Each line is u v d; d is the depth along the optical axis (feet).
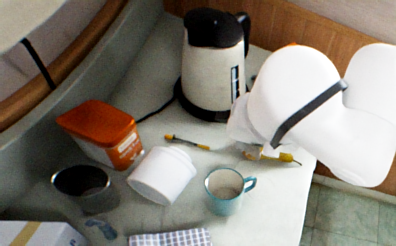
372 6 3.233
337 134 0.926
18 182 1.989
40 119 1.986
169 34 2.940
